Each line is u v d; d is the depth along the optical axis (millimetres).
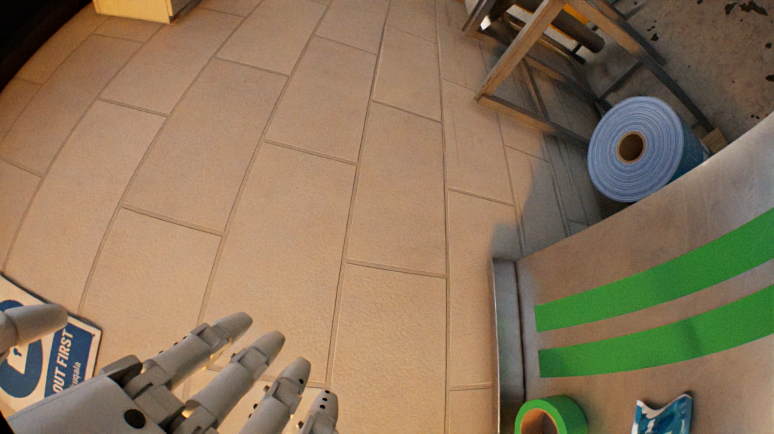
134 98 450
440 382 416
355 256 478
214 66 564
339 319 416
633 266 316
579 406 312
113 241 329
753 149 187
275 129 544
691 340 209
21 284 215
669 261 268
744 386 129
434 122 728
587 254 395
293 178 507
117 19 517
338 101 643
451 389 415
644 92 1071
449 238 566
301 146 547
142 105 451
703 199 242
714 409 148
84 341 240
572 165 894
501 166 740
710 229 227
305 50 694
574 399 325
